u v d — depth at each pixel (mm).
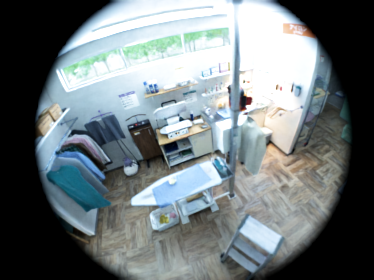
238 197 2343
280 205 2101
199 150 3023
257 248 1707
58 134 2046
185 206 2034
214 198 2278
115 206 2521
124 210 2438
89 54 1905
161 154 3315
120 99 2458
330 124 3363
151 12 1116
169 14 1242
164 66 2402
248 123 1554
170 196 1632
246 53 2736
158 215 2232
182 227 2096
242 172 2723
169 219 2188
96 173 1969
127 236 2066
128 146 3057
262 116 3081
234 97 1253
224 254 1554
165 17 1259
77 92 2133
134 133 2730
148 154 3130
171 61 2392
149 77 2423
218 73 2653
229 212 2172
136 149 3069
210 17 2166
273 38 2179
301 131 2505
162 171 3050
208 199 1992
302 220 1845
